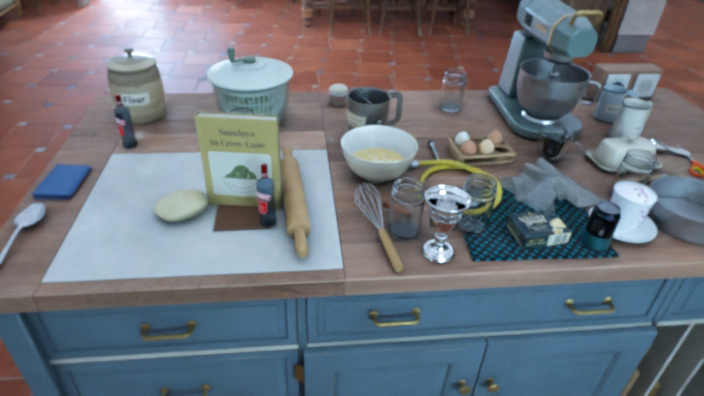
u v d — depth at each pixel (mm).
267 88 1416
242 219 1150
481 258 1067
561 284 1165
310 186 1277
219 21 5532
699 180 1249
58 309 970
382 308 1143
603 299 1207
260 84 1412
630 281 1184
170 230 1114
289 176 1220
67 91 3883
